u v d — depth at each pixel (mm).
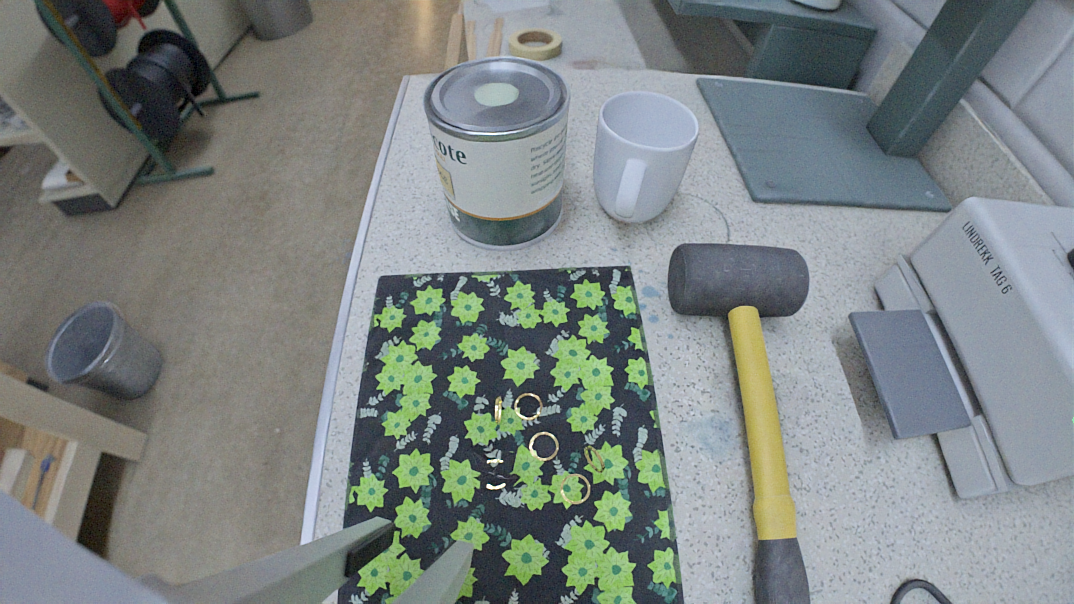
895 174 432
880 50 517
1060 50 281
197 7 2014
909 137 422
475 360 316
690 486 273
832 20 477
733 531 257
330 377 308
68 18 1096
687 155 317
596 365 315
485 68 311
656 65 837
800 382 311
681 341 328
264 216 1596
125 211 1632
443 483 270
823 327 336
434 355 317
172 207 1635
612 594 238
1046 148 315
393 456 278
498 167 289
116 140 1600
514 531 256
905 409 253
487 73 309
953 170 417
